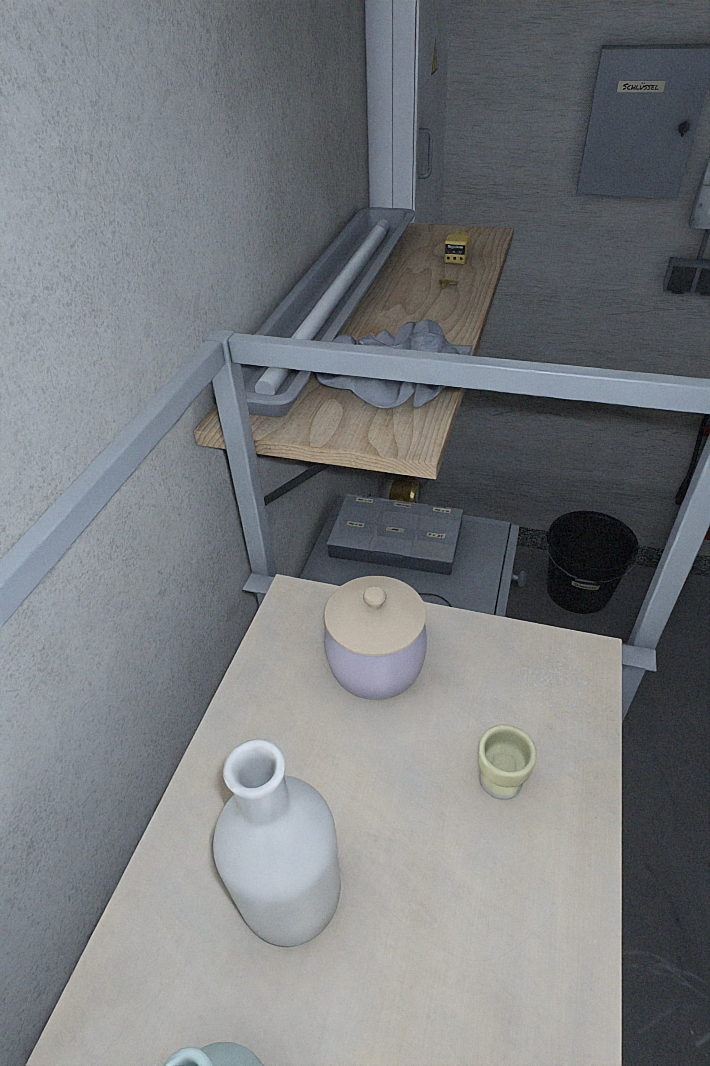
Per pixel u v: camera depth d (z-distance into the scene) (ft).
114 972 1.747
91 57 1.770
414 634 2.149
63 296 1.816
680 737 6.526
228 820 1.521
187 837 1.997
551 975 1.696
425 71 4.037
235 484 2.527
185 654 2.898
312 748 2.191
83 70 1.750
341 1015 1.656
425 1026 1.631
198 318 2.533
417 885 1.868
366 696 2.280
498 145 5.632
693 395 1.800
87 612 2.159
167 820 2.038
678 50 4.739
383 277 3.643
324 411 2.685
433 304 3.364
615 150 5.247
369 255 3.733
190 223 2.369
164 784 2.909
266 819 1.422
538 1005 1.652
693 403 1.815
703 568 7.980
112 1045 1.633
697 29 4.787
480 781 2.072
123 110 1.927
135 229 2.072
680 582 2.228
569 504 7.916
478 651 2.445
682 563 2.172
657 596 2.298
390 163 4.231
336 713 2.283
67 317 1.844
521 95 5.351
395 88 3.947
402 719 2.254
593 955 1.724
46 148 1.672
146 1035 1.645
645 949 5.227
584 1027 1.615
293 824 1.477
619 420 7.005
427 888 1.861
